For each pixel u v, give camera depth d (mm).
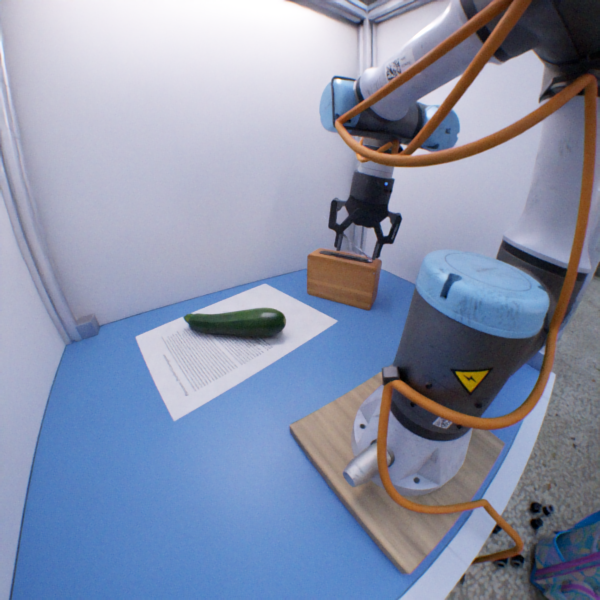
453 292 112
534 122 78
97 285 408
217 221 503
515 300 93
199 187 447
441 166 450
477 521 155
